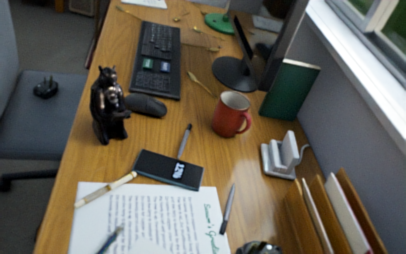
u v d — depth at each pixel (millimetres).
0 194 1425
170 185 717
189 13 1434
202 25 1377
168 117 884
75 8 2731
